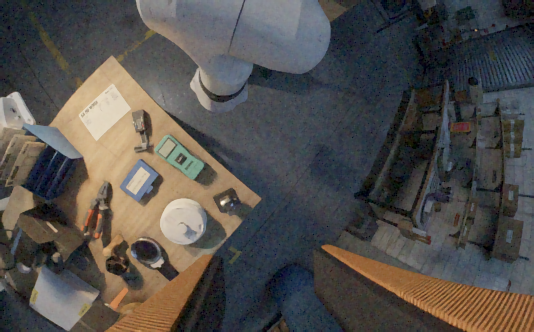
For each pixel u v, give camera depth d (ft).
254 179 4.630
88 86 1.016
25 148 0.523
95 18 2.558
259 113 4.648
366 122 6.698
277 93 4.866
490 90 4.993
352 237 5.757
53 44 2.080
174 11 0.373
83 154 1.022
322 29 0.516
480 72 5.955
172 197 1.389
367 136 6.740
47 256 0.621
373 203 5.574
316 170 5.538
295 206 5.227
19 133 0.501
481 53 6.331
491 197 3.263
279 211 4.987
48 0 1.687
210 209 1.540
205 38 0.481
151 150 1.308
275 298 4.267
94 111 1.059
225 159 4.285
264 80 4.684
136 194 1.206
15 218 0.591
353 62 6.358
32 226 0.557
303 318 3.124
